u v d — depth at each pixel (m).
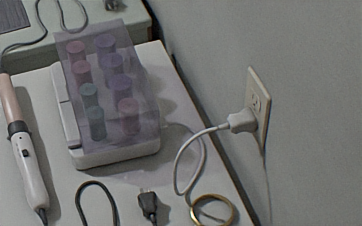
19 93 1.206
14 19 1.345
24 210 1.003
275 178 0.806
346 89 0.542
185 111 1.082
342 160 0.585
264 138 0.808
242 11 0.774
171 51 1.249
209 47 0.970
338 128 0.579
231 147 0.989
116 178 1.010
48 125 1.129
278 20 0.665
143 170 1.010
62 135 1.104
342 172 0.591
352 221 0.589
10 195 1.031
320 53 0.580
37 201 0.970
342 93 0.553
